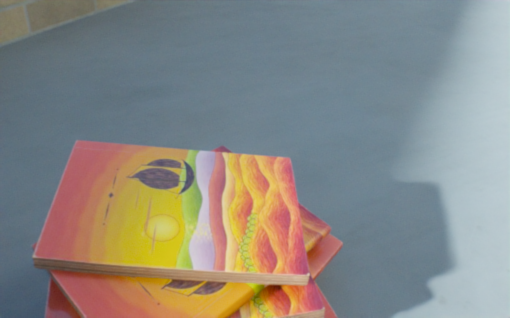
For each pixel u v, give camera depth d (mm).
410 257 427
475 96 754
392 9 1270
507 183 532
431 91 767
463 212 485
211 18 1147
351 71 838
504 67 884
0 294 379
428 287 394
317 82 790
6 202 492
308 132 635
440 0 1404
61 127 644
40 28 1056
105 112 685
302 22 1122
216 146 600
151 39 997
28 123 654
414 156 584
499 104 729
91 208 335
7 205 487
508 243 441
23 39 1015
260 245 334
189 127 645
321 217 478
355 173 549
